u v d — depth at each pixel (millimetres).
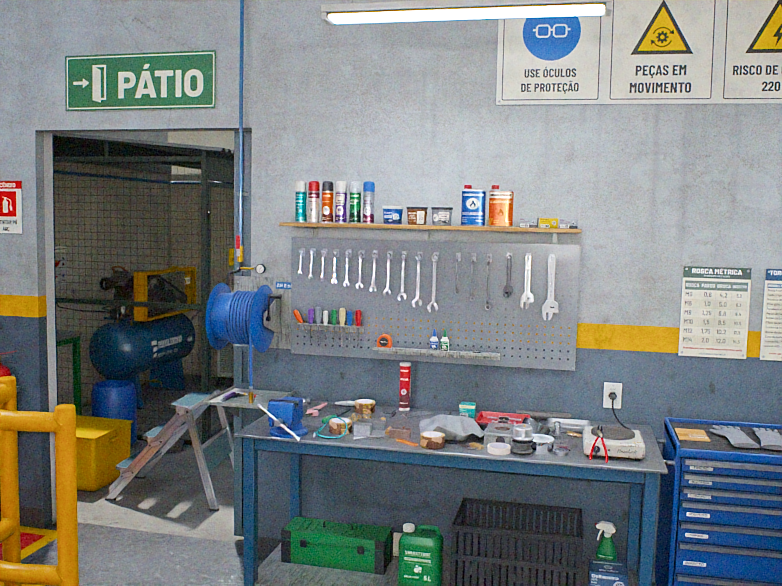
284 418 3299
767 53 3423
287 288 4026
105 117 4181
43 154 4366
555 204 3692
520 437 3135
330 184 3796
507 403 3825
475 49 3713
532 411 3728
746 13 3428
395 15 3238
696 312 3586
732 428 3417
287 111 3949
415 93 3796
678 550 3213
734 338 3558
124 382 6275
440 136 3787
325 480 4075
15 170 4335
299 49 3907
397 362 3933
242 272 4270
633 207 3614
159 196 8630
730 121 3487
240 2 3900
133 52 4112
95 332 7232
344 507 4064
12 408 3589
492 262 3783
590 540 3791
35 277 4365
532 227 3575
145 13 4078
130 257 8107
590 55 3594
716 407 3606
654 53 3530
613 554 3544
